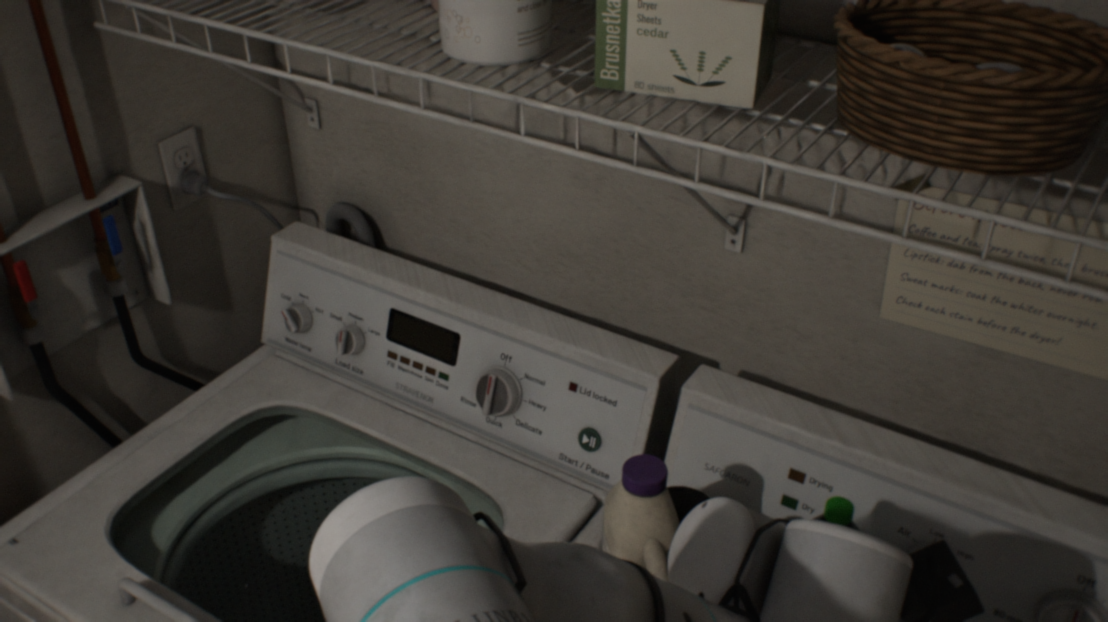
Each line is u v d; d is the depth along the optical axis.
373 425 1.564
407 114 1.629
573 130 1.468
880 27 1.043
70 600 1.304
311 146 1.790
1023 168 0.928
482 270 1.706
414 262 1.789
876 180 1.256
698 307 1.498
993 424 1.329
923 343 1.327
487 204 1.628
